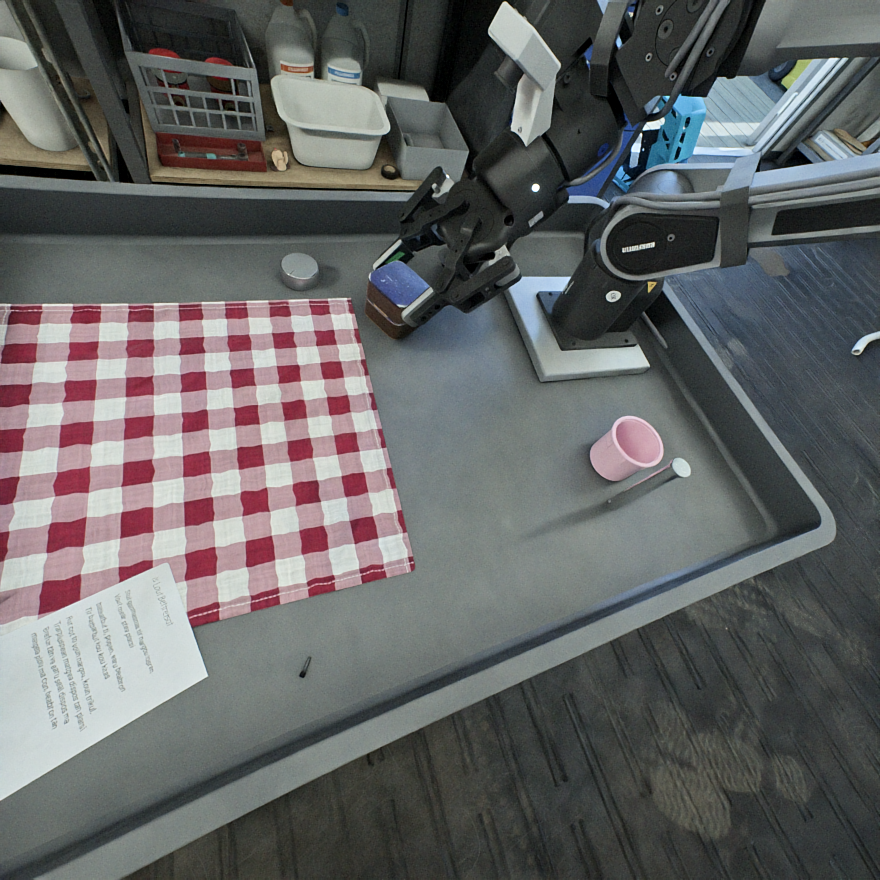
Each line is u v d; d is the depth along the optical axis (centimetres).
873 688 126.2
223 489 30.9
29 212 35.1
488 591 32.3
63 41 142.2
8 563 26.0
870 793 112.2
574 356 44.4
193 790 22.6
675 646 117.2
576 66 30.2
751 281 216.5
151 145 133.1
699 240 32.1
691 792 101.7
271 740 25.1
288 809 82.9
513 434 39.6
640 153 226.9
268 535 30.2
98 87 108.0
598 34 27.5
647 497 40.0
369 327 41.3
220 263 40.5
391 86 168.2
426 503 34.4
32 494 27.9
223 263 40.6
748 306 205.3
